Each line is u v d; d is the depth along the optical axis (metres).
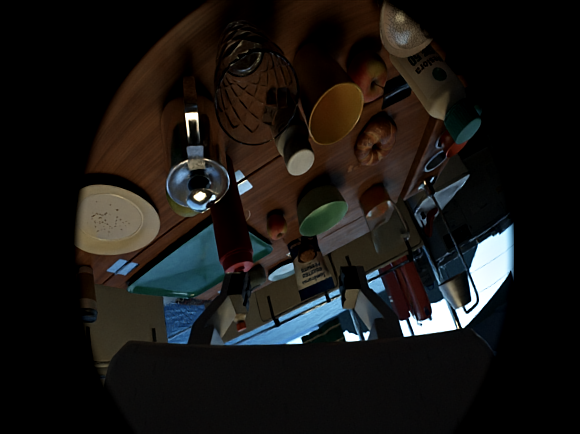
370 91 0.272
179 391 0.077
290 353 0.086
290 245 0.760
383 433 0.065
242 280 0.125
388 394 0.072
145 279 0.563
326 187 0.486
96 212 0.300
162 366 0.084
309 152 0.265
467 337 0.081
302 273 0.721
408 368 0.077
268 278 0.981
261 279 0.806
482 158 2.611
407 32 0.193
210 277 0.740
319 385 0.077
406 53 0.234
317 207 0.466
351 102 0.249
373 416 0.068
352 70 0.261
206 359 0.086
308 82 0.223
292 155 0.260
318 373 0.080
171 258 0.530
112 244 0.378
